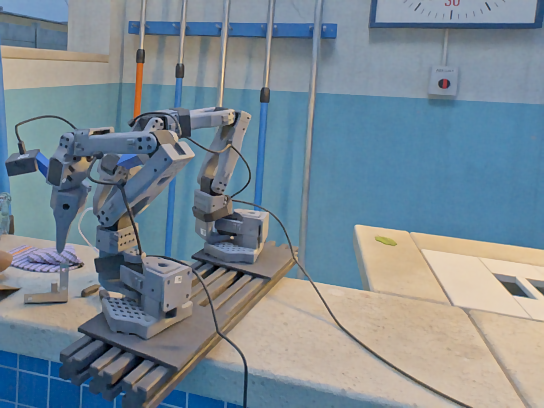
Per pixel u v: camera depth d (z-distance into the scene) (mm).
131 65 2656
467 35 2212
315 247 2458
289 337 688
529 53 2156
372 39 2316
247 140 2511
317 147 2419
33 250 941
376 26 2238
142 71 2485
